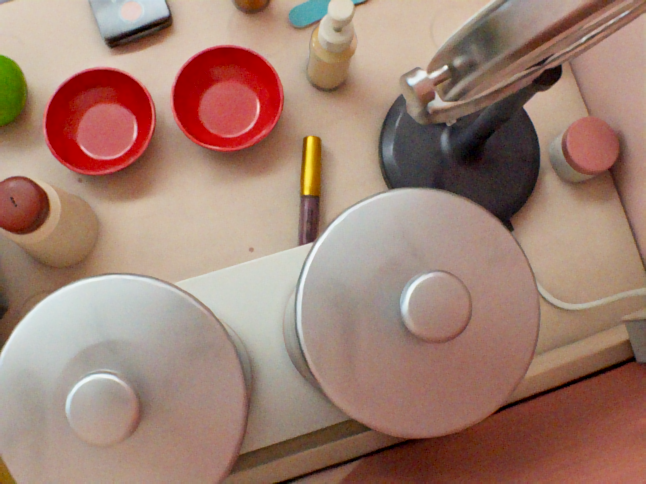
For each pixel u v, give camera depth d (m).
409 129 0.559
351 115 0.581
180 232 0.553
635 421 0.327
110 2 0.563
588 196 0.586
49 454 0.239
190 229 0.554
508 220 0.563
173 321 0.251
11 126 0.556
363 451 0.454
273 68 0.548
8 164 0.551
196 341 0.251
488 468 0.335
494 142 0.561
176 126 0.567
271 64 0.583
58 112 0.542
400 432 0.253
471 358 0.257
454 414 0.254
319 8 0.590
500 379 0.258
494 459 0.348
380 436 0.456
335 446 0.453
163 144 0.564
